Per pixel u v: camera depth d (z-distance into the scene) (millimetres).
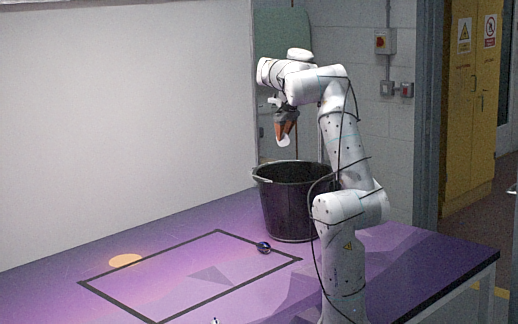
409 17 3675
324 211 1751
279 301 2073
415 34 3671
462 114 4970
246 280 2231
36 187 2436
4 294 2209
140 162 2753
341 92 1883
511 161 6522
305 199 2450
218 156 3064
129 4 2593
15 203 2387
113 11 2547
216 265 2362
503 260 4275
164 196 2874
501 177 6023
